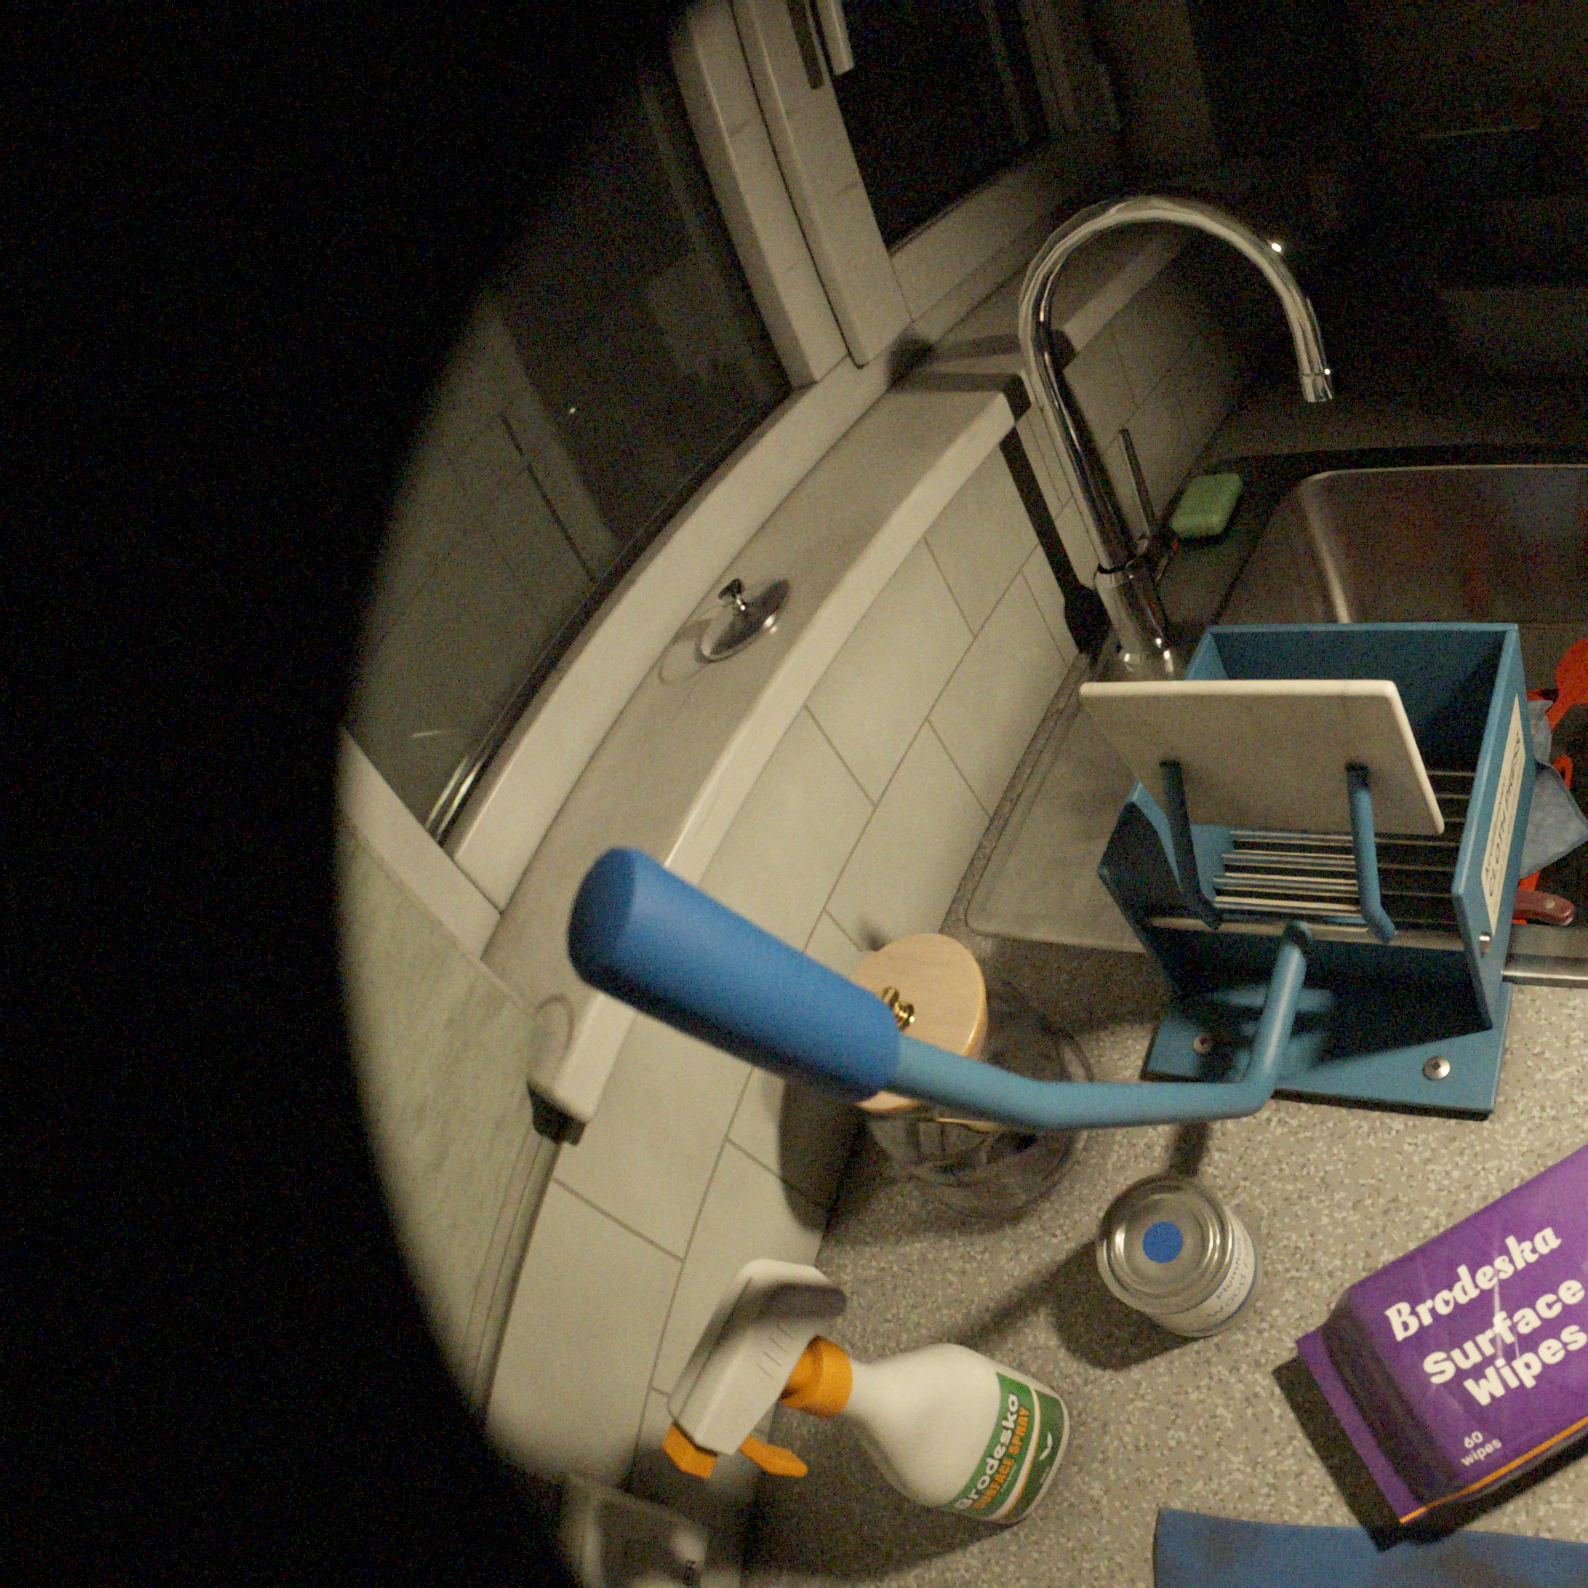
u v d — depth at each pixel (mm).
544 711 392
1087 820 684
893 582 565
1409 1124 538
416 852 302
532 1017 313
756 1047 172
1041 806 697
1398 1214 508
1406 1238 500
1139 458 856
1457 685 602
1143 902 529
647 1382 345
